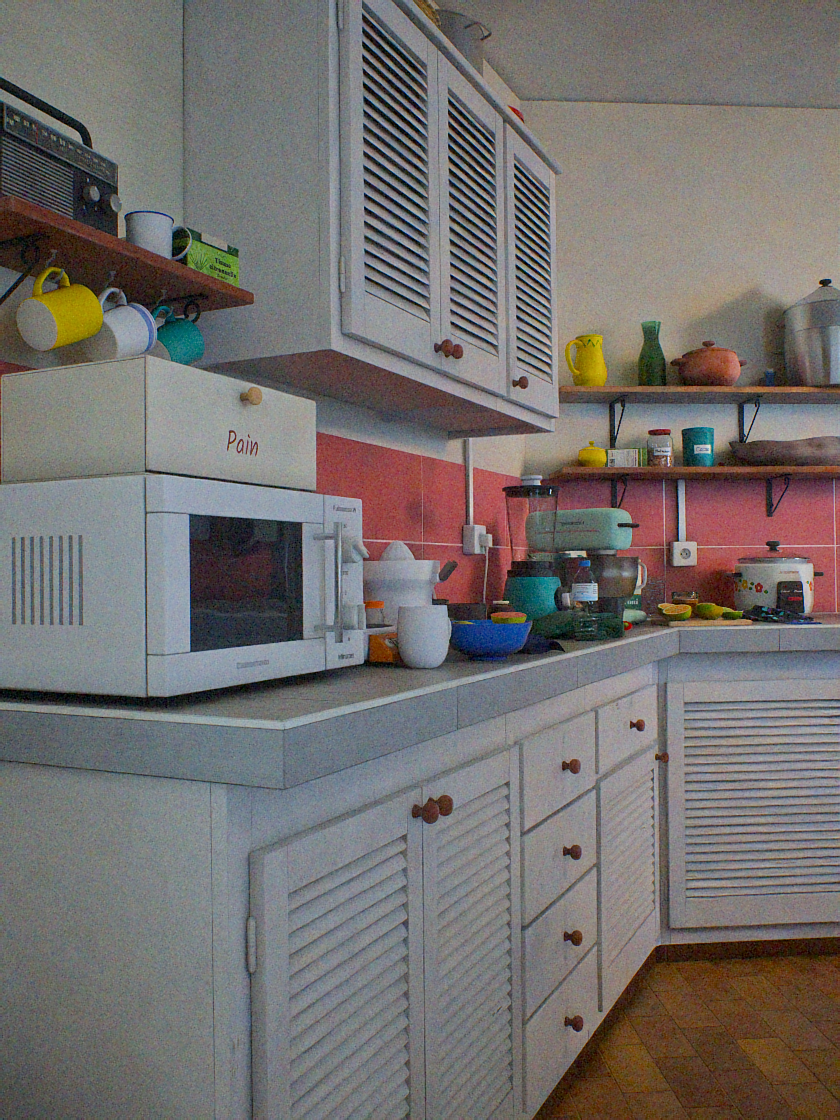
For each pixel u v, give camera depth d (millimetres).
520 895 1852
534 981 1884
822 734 2855
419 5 2005
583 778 2173
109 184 1490
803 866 2846
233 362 1803
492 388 2289
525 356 2507
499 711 1583
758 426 3486
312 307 1722
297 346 1734
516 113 2601
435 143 2038
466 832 1637
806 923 2855
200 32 1833
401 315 1891
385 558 2019
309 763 1092
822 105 3494
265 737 1059
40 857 1216
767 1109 2036
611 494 3437
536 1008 1892
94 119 1648
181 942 1121
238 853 1111
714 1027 2414
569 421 3443
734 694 2828
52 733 1192
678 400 3403
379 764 1404
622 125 3471
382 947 1364
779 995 2591
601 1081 2164
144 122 1756
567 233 3452
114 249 1406
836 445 3305
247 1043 1119
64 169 1402
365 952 1330
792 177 3509
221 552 1266
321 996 1221
